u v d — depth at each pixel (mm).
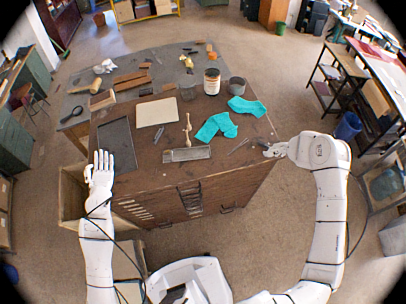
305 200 1756
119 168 832
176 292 812
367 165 1904
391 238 1297
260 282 1432
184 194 1000
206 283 1136
